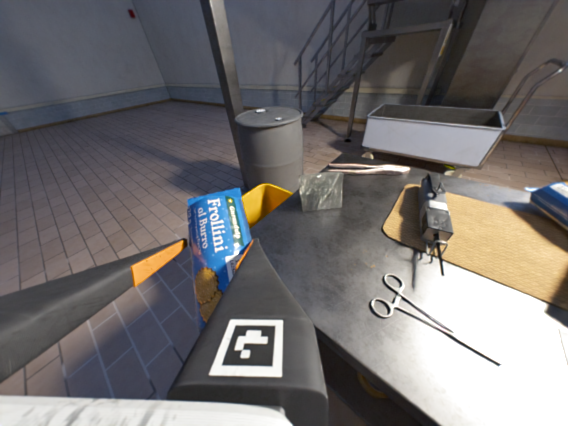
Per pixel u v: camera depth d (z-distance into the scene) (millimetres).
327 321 259
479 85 1679
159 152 2895
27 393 798
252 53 3847
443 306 262
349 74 2439
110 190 2096
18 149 3605
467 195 439
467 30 2045
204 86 5333
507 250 317
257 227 411
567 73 1815
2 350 60
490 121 1697
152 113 5333
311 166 2168
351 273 310
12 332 63
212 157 2589
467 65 1661
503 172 1783
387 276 302
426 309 261
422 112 1957
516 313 249
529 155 1987
